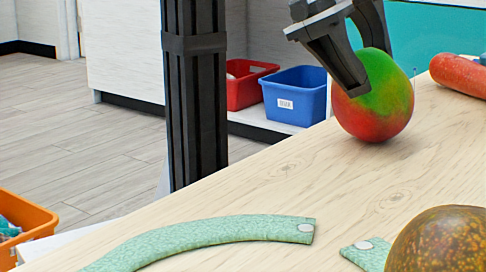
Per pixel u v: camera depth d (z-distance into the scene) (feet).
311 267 1.171
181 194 1.489
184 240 1.244
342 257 1.203
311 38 1.526
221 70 2.571
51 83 12.399
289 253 1.222
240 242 1.266
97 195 7.299
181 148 2.641
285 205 1.427
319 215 1.377
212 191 1.504
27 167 8.139
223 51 2.545
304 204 1.431
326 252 1.223
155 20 9.330
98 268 1.142
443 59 2.333
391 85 1.679
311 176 1.585
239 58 10.256
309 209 1.406
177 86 2.554
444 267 0.722
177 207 1.422
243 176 1.590
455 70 2.276
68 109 10.650
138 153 8.607
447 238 0.739
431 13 6.644
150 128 9.632
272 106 8.663
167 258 1.207
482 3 6.258
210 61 2.529
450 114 2.072
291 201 1.447
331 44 1.593
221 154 2.690
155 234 1.268
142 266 1.169
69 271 1.158
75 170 8.035
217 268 1.171
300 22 1.521
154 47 9.503
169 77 2.632
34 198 7.217
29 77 12.929
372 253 1.186
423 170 1.612
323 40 1.598
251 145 8.869
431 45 6.749
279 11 10.188
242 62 10.223
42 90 11.892
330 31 1.498
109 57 10.244
